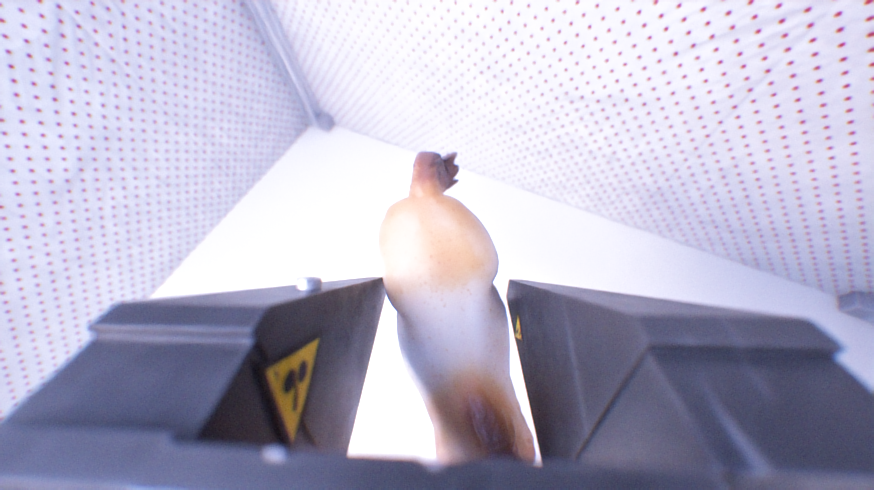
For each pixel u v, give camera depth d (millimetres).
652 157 443
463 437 106
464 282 115
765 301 490
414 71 516
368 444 441
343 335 84
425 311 116
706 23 303
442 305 115
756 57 306
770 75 312
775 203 414
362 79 588
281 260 592
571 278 532
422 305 116
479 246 121
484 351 117
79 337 502
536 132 501
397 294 119
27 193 392
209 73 523
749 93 332
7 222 387
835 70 288
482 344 117
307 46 585
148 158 492
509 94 468
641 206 523
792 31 281
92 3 380
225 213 650
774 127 346
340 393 82
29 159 383
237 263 596
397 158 691
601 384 54
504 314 129
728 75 328
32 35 350
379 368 487
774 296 492
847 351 449
